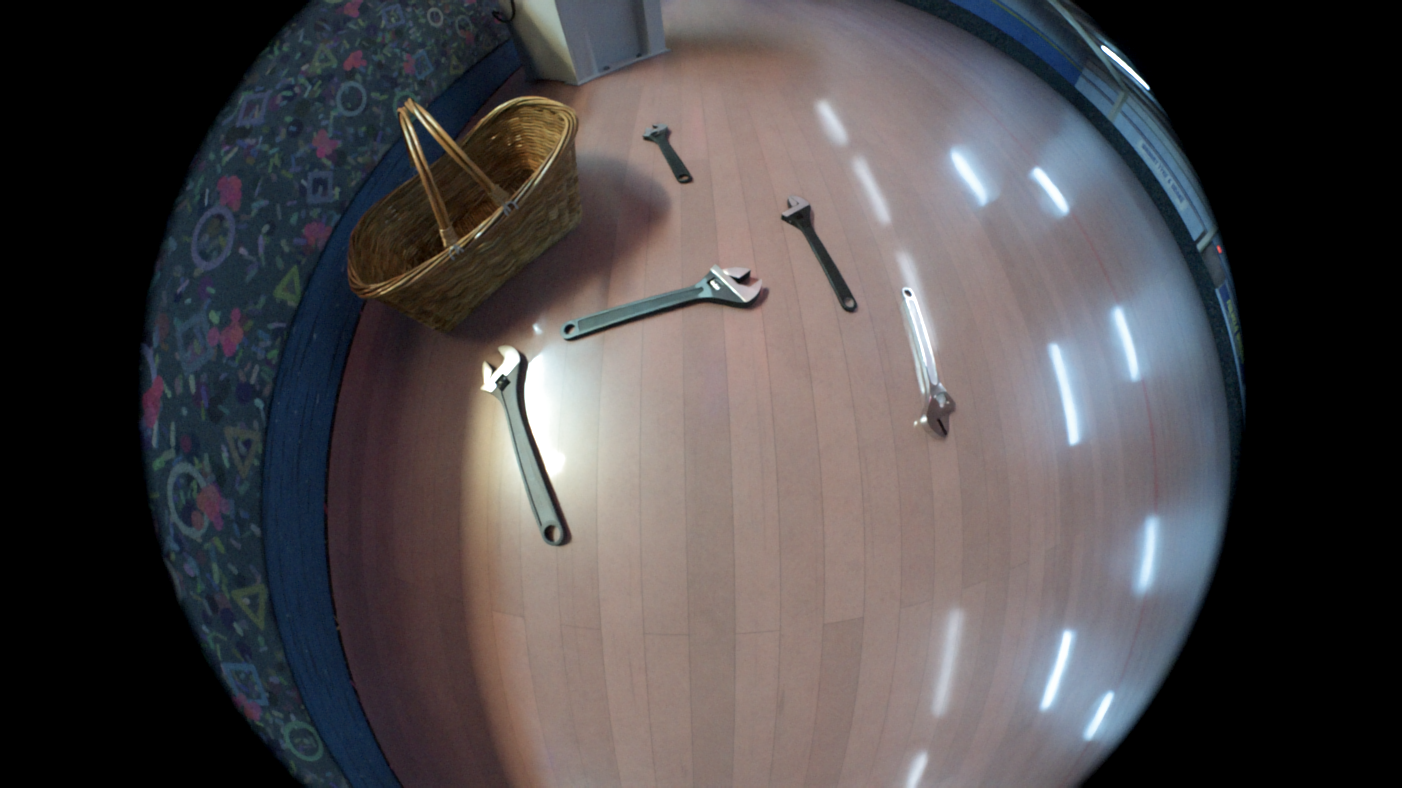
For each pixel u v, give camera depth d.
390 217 0.452
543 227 0.481
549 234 0.511
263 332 0.263
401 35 0.285
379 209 0.423
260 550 0.201
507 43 0.823
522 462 0.425
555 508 0.408
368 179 0.483
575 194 0.490
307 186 0.283
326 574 0.375
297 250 0.315
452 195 0.535
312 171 0.279
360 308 0.564
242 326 0.204
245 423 0.221
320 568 0.364
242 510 0.181
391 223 0.462
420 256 0.560
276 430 0.316
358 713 0.252
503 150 0.534
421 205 0.498
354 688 0.290
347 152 0.358
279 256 0.269
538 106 0.428
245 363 0.221
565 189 0.451
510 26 0.595
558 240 0.543
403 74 0.397
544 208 0.442
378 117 0.401
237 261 0.156
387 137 0.467
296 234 0.300
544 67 0.768
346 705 0.234
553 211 0.465
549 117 0.434
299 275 0.338
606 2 0.570
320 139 0.256
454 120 0.740
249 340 0.227
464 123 0.798
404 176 0.613
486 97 0.862
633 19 0.692
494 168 0.556
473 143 0.486
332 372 0.487
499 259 0.454
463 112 0.768
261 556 0.199
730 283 0.475
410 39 0.328
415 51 0.381
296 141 0.189
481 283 0.473
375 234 0.430
